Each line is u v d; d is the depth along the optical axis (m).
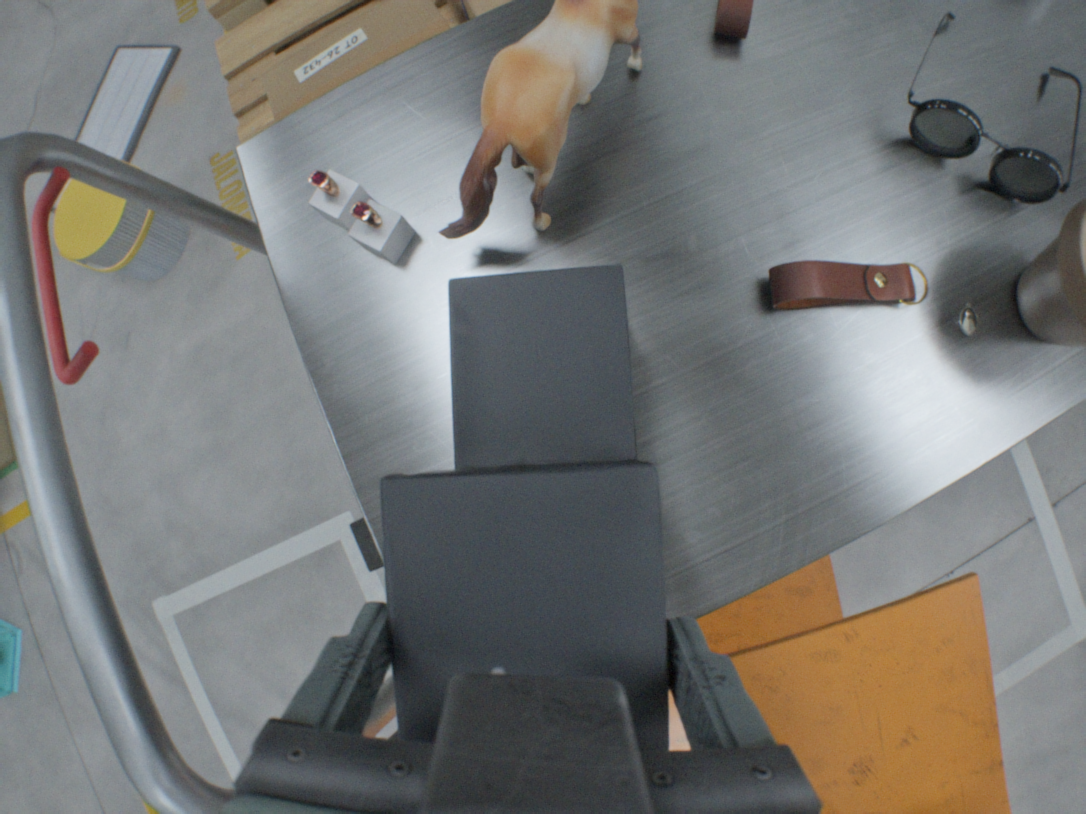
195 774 0.233
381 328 0.407
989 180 0.361
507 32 0.419
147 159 1.380
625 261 0.393
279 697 1.203
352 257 0.415
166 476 1.282
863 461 0.364
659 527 0.169
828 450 0.367
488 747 0.078
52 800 1.249
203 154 1.356
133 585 1.270
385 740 0.103
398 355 0.404
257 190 0.430
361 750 0.099
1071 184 0.361
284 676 1.206
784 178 0.386
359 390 0.405
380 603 0.183
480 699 0.089
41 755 1.265
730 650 1.100
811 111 0.388
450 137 0.415
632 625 0.167
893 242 0.374
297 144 0.430
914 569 1.086
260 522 1.244
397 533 0.175
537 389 0.272
